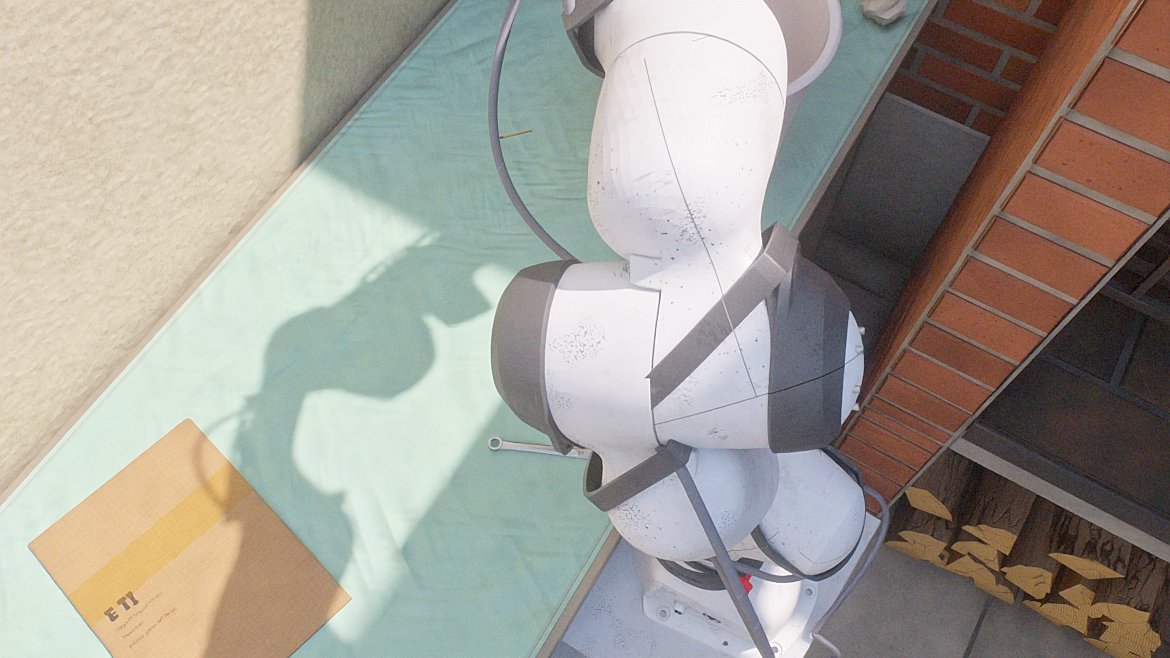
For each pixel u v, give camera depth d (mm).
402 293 1223
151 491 1098
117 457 1120
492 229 1268
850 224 2152
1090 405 1145
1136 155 732
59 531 1076
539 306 559
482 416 1148
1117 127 721
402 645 1029
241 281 1228
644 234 525
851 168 2007
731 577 590
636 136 518
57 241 1008
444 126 1343
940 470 1713
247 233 1261
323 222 1269
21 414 1082
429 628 1037
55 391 1112
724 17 555
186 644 1022
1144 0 637
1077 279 866
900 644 1790
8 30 844
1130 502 1092
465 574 1063
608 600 1156
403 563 1068
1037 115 943
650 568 1103
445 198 1289
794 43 1205
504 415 1149
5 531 1079
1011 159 978
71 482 1106
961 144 1799
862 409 1263
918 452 1266
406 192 1293
